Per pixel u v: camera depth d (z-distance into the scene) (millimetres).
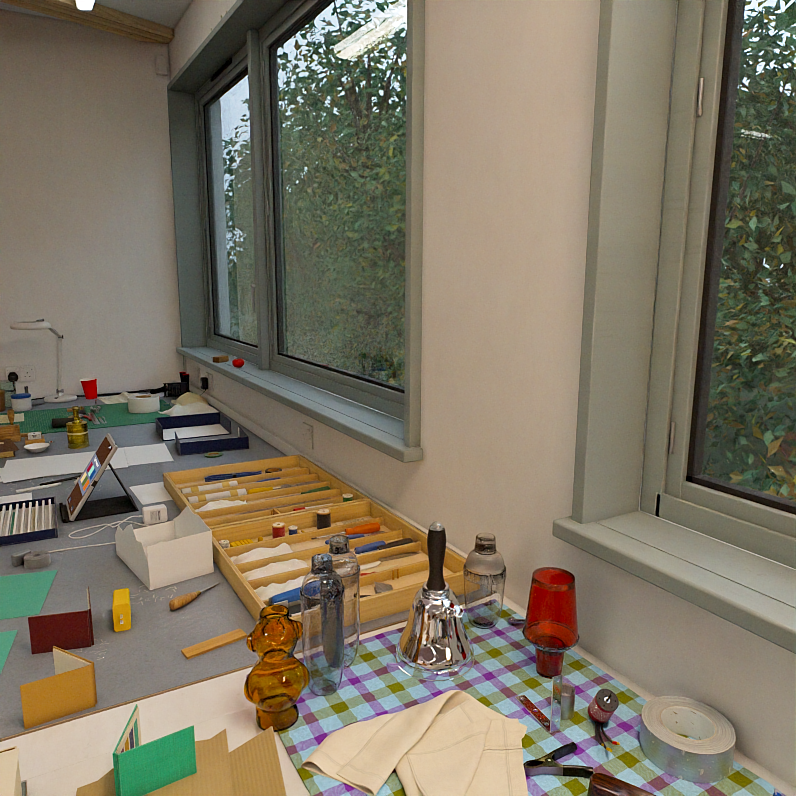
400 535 1820
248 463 2395
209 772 965
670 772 963
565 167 1229
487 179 1431
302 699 1132
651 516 1269
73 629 1278
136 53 3817
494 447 1494
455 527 1663
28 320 3762
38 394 3848
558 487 1323
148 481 2324
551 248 1280
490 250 1444
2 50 3499
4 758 895
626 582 1190
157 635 1335
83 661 1116
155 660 1249
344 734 1023
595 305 1151
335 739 1012
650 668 1159
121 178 3883
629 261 1175
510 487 1456
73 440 2744
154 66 3875
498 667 1226
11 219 3642
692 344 1180
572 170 1215
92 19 3335
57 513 2010
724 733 981
